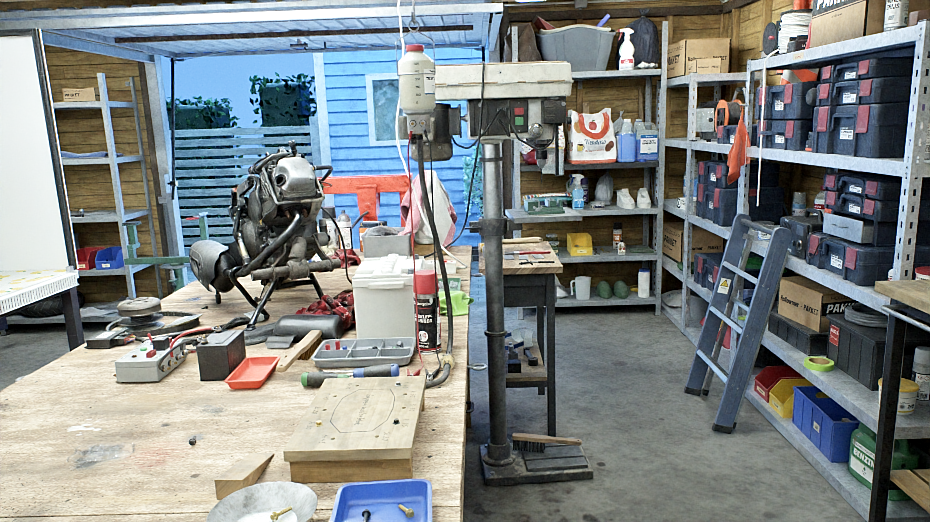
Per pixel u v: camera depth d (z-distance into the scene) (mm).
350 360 1552
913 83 1988
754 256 3987
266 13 3150
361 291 1695
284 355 1662
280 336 1741
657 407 3284
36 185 2418
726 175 3639
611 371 3769
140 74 4887
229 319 1994
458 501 996
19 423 1320
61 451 1197
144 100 4925
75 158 4619
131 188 5062
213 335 1563
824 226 2612
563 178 5055
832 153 2530
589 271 5202
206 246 2080
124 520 977
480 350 4188
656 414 3208
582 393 3482
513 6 4805
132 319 1908
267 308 2101
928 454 2687
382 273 1698
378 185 3191
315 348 1690
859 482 2474
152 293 5230
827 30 2502
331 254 2824
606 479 2649
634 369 3787
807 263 2711
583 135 4574
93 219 4659
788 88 2809
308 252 2046
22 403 1419
